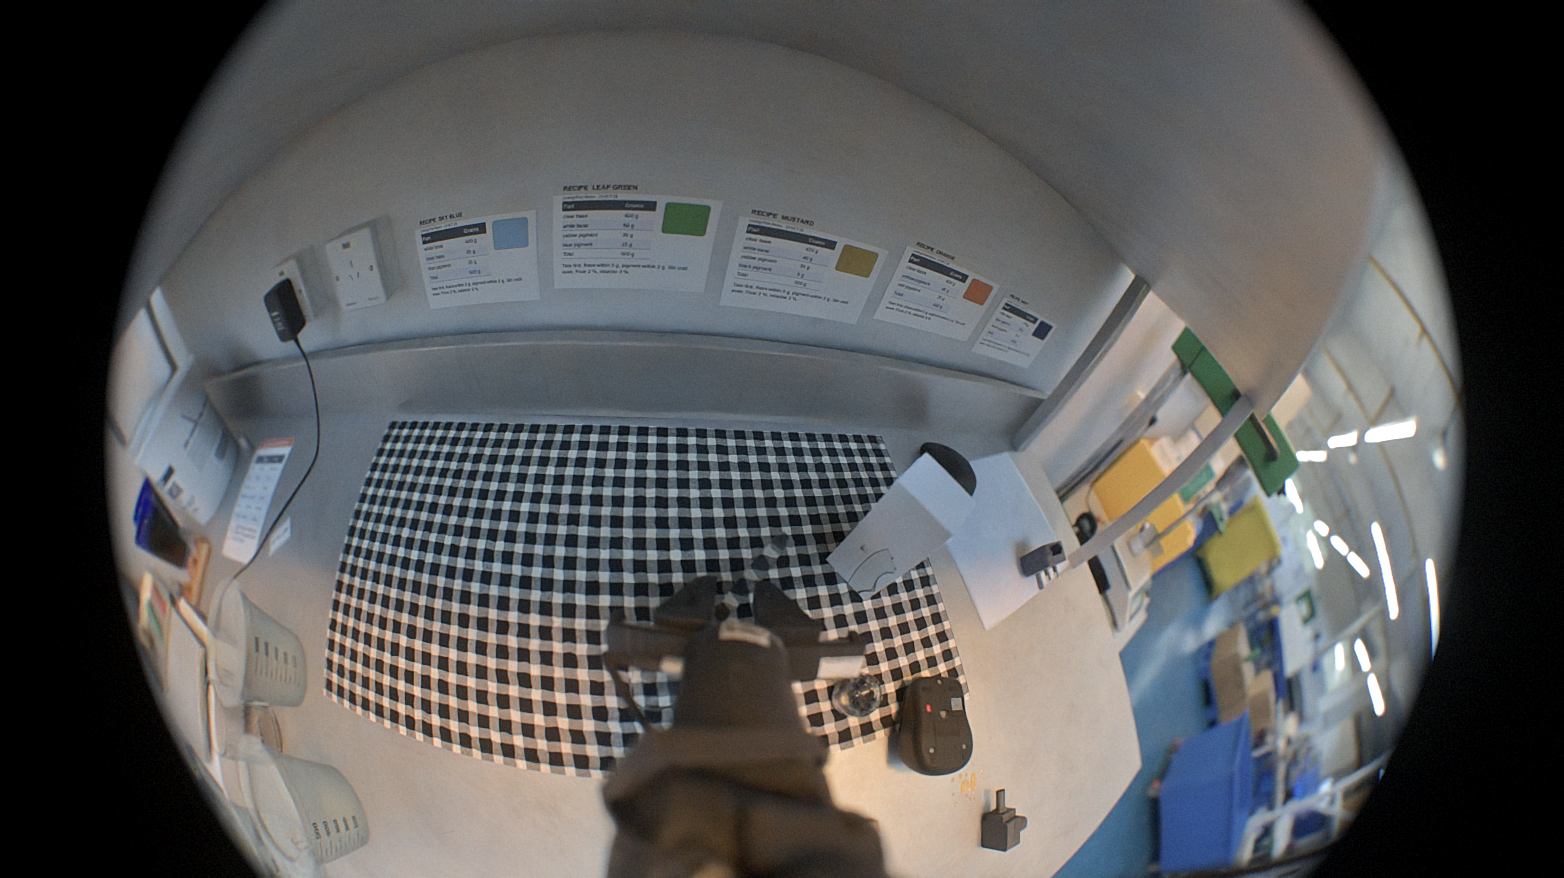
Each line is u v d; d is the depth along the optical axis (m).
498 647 0.192
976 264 0.339
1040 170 0.200
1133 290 0.307
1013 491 0.482
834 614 0.303
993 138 0.193
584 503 0.300
